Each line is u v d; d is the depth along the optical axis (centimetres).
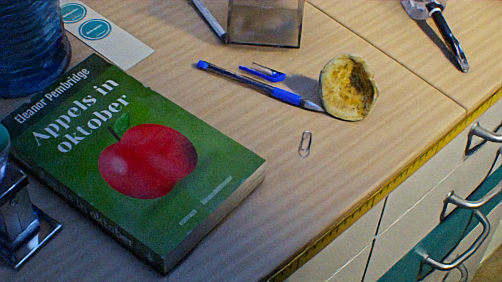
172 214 65.8
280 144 75.2
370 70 82.9
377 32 87.1
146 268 65.1
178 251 64.6
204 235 67.4
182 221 65.4
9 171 61.9
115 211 65.6
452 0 92.1
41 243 65.5
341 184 72.4
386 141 76.3
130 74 80.4
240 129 76.2
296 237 68.2
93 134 71.2
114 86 75.4
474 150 99.7
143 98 74.5
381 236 90.6
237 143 71.5
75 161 68.9
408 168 75.8
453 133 80.1
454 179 99.9
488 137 91.8
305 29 86.7
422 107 79.7
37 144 70.0
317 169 73.4
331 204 70.8
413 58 84.6
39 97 73.9
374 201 74.0
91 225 67.7
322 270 82.3
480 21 89.8
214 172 69.1
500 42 87.5
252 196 70.9
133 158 69.6
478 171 107.0
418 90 81.3
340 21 88.1
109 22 85.4
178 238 64.2
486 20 90.1
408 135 77.0
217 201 67.0
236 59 82.7
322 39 85.7
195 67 81.6
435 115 79.0
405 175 76.3
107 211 65.6
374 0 91.0
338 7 89.7
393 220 90.4
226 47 83.9
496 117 98.1
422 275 118.5
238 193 68.9
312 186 72.0
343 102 77.8
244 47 84.1
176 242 63.9
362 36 86.6
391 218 89.4
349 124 77.5
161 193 67.2
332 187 72.1
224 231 68.1
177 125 72.5
